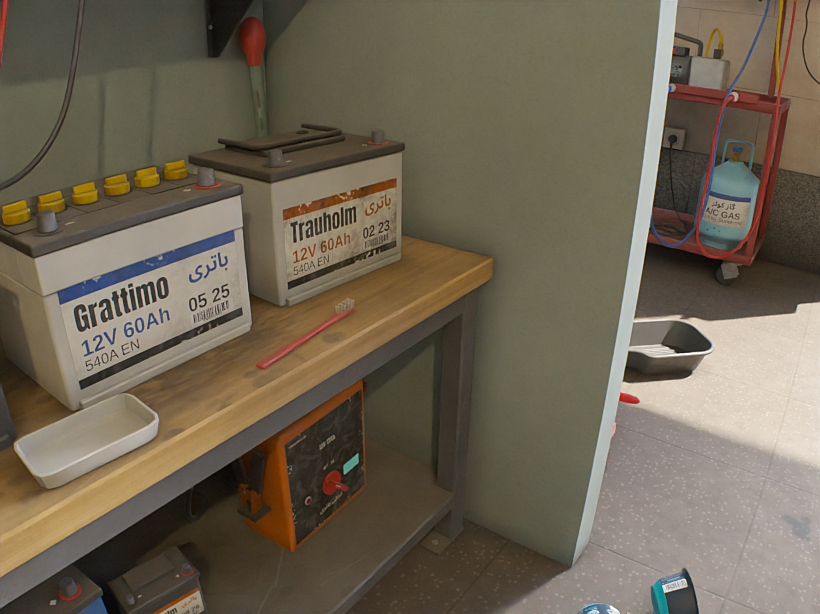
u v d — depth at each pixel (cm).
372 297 82.8
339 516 106.2
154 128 97.5
